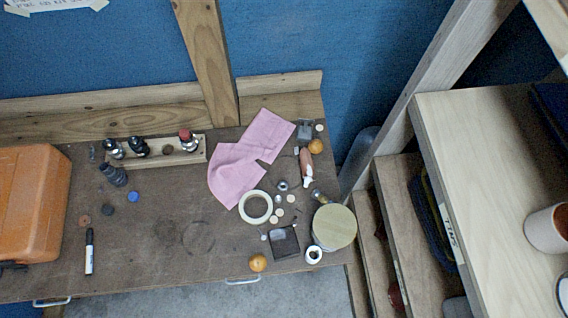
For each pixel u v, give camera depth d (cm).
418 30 106.4
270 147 114.7
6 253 86.9
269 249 100.9
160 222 104.3
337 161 200.1
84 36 93.2
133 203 106.9
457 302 83.6
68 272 97.9
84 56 100.1
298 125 119.0
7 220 90.5
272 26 98.1
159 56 103.8
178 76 113.5
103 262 99.2
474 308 62.7
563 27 39.3
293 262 99.3
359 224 138.9
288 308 173.0
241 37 100.6
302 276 179.6
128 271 98.1
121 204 106.7
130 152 110.3
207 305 173.5
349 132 166.8
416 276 95.8
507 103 77.2
